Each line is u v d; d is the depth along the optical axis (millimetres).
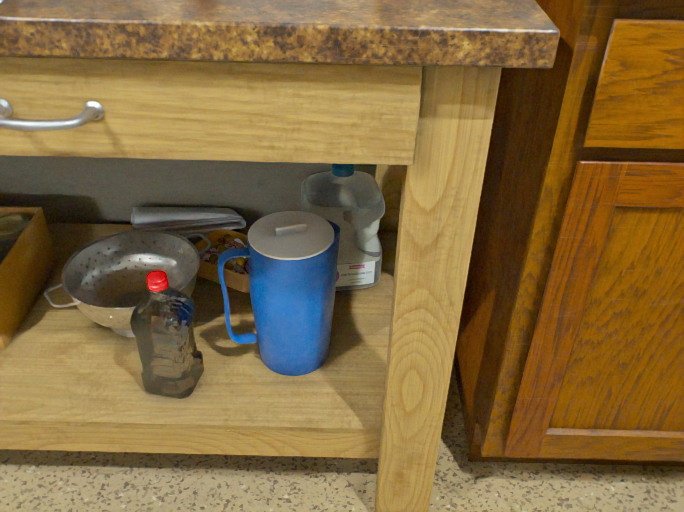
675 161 808
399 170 1445
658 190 809
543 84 860
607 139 770
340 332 1251
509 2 693
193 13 638
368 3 679
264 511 1165
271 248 1018
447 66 680
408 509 1129
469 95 698
